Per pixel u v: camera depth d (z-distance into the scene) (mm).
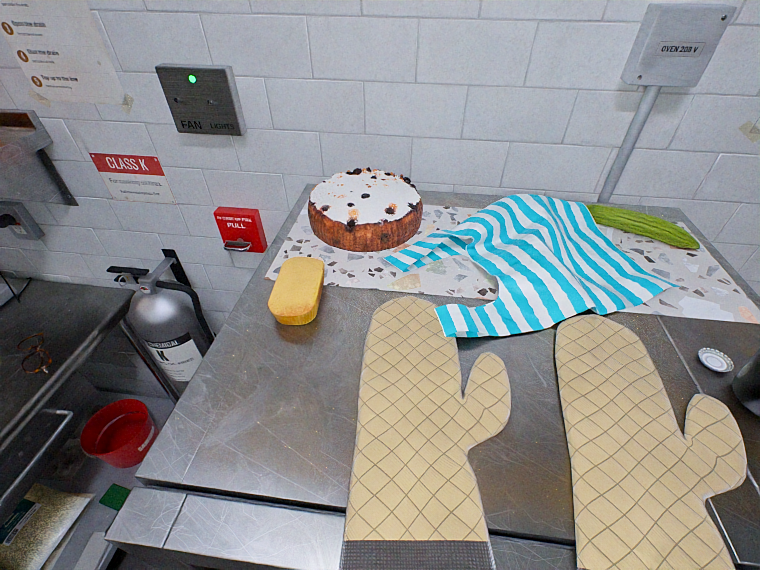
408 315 494
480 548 306
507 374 442
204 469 359
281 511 336
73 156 918
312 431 388
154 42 723
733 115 683
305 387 427
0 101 845
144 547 321
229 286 1163
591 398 407
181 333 1074
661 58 603
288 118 789
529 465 364
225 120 778
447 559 300
